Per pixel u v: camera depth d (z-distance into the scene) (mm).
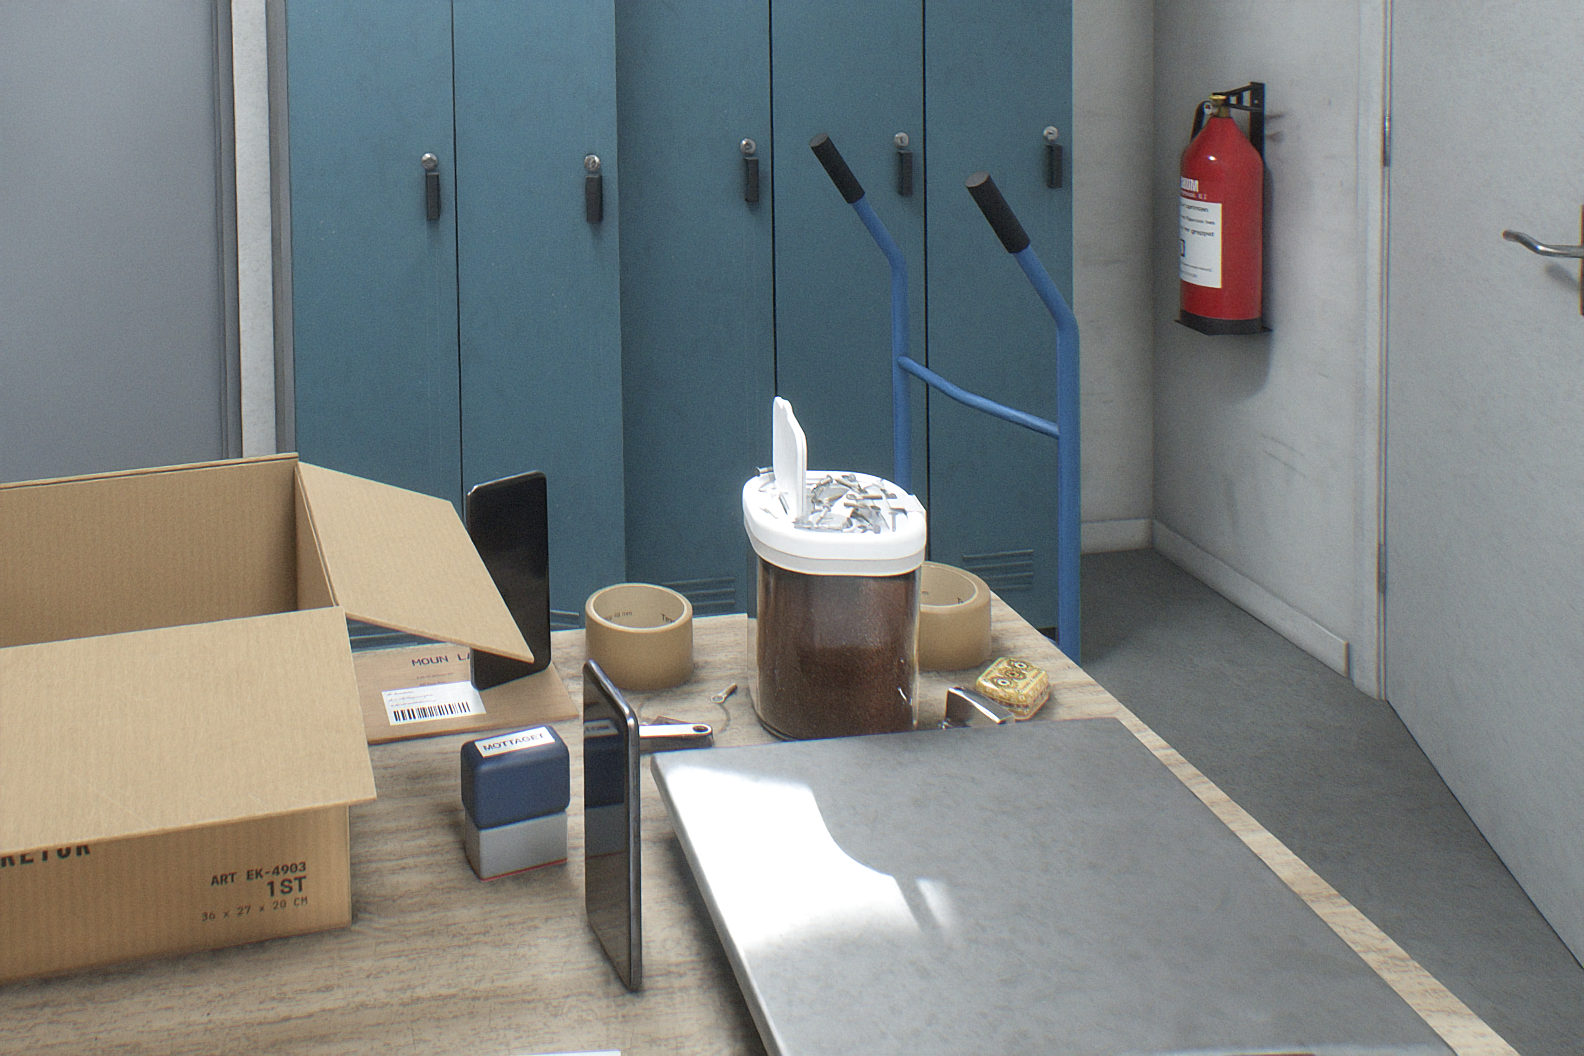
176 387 3391
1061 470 1872
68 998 874
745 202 2778
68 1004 870
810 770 1009
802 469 1118
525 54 2639
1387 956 901
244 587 1176
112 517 1151
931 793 980
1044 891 882
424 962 898
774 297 2806
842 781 995
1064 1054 761
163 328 3379
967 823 947
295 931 924
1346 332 2897
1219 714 2795
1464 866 2379
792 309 2804
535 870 982
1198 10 3301
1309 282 2991
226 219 3311
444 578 1036
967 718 1108
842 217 2811
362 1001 867
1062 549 1877
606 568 2658
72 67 3315
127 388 3372
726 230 2775
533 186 2650
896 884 890
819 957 829
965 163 2846
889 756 1023
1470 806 2478
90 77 3323
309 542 1077
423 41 2662
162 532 1159
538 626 1224
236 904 915
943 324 2856
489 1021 849
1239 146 3060
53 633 1145
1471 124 2408
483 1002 864
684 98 2748
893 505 1159
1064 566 1877
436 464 2706
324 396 2666
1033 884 888
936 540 2876
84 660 873
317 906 926
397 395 2688
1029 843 926
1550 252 2027
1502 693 2336
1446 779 2566
